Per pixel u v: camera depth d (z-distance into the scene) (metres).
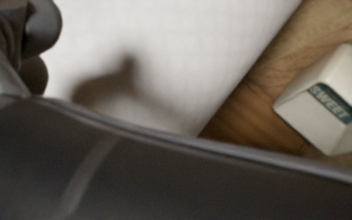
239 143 0.527
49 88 0.185
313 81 0.382
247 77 0.545
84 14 0.194
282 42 0.448
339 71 0.372
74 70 0.189
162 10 0.203
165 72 0.205
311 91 0.459
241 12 0.224
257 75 0.528
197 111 0.225
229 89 0.245
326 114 0.473
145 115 0.202
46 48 0.099
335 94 0.435
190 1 0.208
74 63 0.189
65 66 0.188
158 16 0.202
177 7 0.205
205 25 0.213
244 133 0.531
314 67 0.413
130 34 0.197
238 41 0.228
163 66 0.204
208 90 0.225
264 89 0.543
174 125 0.216
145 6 0.201
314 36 0.408
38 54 0.099
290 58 0.460
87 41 0.192
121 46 0.195
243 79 0.543
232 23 0.222
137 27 0.198
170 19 0.204
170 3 0.204
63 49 0.189
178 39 0.206
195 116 0.226
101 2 0.197
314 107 0.472
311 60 0.439
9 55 0.084
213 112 0.245
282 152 0.536
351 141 0.435
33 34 0.093
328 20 0.379
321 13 0.379
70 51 0.190
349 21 0.363
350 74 0.374
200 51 0.213
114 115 0.194
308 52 0.432
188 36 0.208
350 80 0.372
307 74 0.419
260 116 0.539
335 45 0.398
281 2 0.244
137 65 0.198
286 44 0.446
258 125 0.536
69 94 0.187
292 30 0.423
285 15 0.258
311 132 0.466
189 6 0.208
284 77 0.494
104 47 0.193
